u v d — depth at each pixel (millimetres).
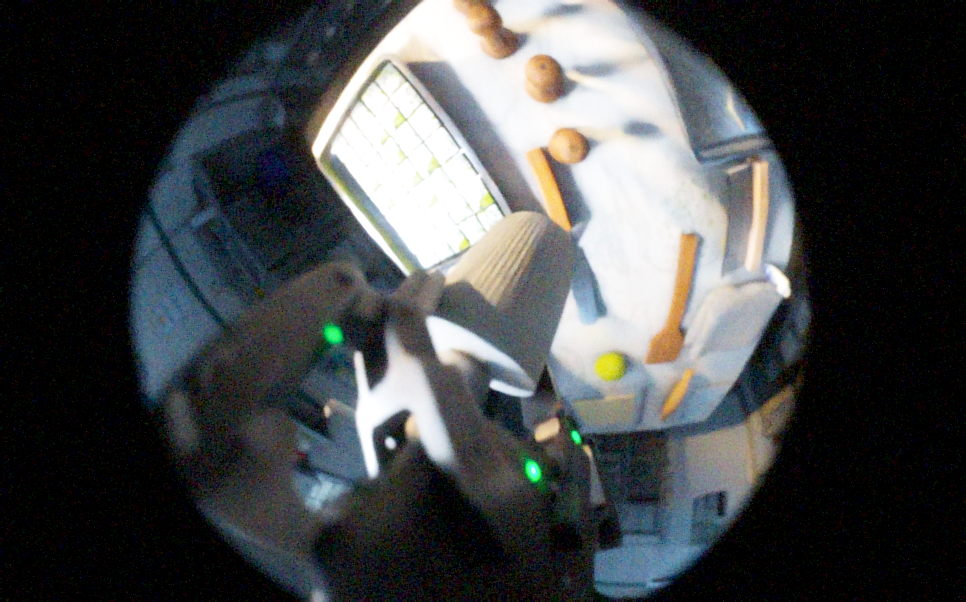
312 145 1048
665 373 394
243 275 986
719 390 349
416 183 269
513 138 208
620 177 194
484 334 76
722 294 198
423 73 167
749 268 144
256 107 502
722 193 132
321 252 1562
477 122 205
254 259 726
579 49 104
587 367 472
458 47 135
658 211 198
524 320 84
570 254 118
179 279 561
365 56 577
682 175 152
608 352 412
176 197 374
